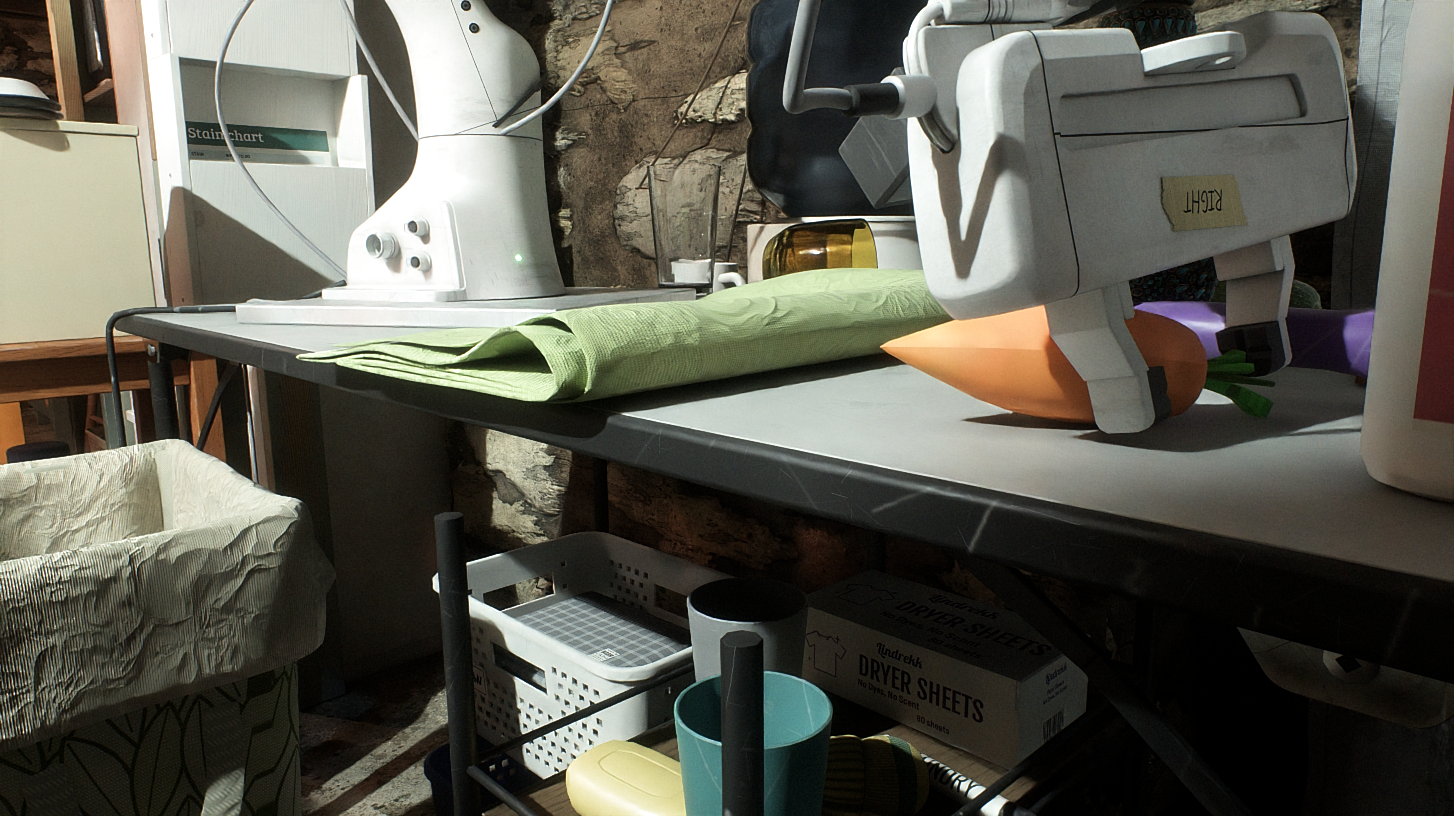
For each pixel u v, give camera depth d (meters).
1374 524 0.211
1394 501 0.229
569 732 0.808
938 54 0.251
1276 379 0.424
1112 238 0.265
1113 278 0.266
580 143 1.929
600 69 1.814
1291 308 0.359
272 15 1.354
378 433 1.764
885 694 0.632
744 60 1.561
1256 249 0.332
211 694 0.689
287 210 1.378
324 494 1.660
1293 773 1.091
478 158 0.803
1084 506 0.228
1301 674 0.231
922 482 0.258
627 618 0.980
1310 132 0.333
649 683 0.621
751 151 1.565
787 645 0.556
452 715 0.518
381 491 1.782
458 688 0.515
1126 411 0.288
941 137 0.254
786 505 0.296
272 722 0.724
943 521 0.253
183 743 0.682
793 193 1.503
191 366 1.128
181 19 1.277
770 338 0.420
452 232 0.794
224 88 1.390
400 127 1.723
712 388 0.416
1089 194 0.261
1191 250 0.287
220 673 0.673
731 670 0.341
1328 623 0.189
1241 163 0.306
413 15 0.784
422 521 1.848
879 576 0.729
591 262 1.938
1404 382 0.227
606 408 0.369
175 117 1.261
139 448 0.922
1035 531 0.233
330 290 0.849
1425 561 0.187
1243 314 0.339
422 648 1.886
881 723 0.625
